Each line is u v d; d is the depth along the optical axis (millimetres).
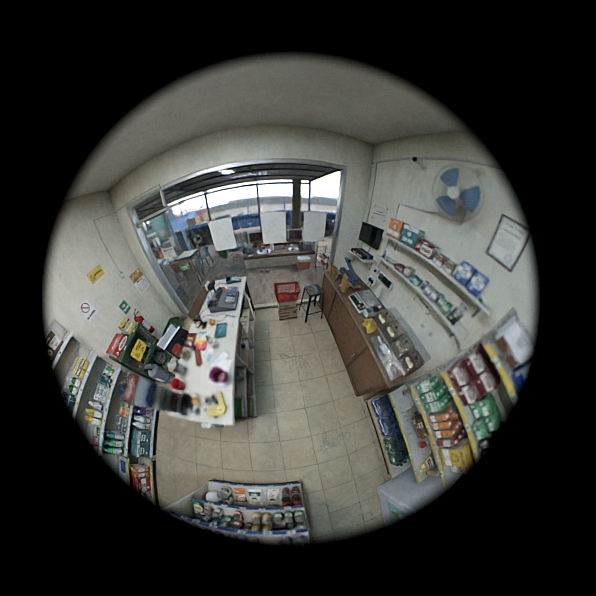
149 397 362
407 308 1137
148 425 655
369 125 464
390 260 1170
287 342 2122
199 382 813
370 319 1326
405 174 686
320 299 2575
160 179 736
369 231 1463
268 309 2689
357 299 1527
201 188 2755
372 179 1144
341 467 698
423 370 853
